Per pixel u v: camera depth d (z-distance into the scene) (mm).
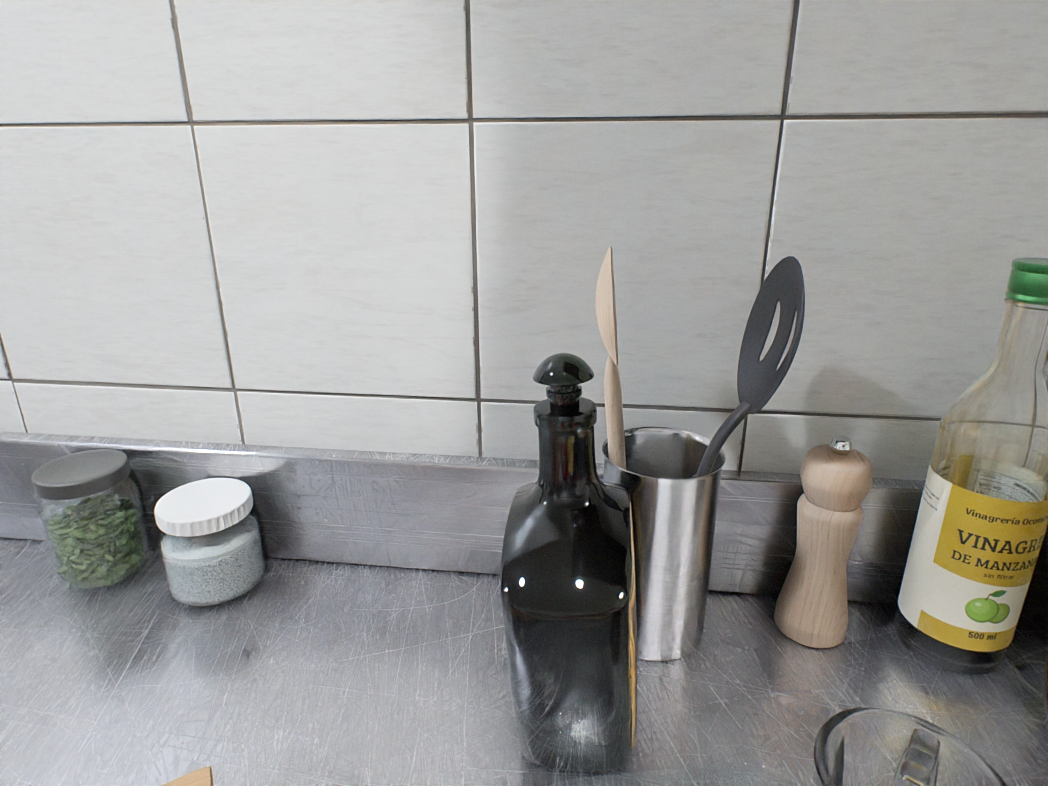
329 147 454
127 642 464
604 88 420
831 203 426
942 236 424
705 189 433
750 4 394
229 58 443
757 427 484
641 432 467
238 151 463
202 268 496
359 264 480
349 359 506
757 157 422
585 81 420
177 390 536
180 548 495
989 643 418
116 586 523
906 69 395
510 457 517
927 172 413
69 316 525
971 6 381
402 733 390
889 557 483
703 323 463
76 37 451
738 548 496
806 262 440
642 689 421
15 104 472
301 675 434
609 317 384
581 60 416
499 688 423
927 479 429
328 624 480
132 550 530
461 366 497
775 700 413
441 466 505
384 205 463
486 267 469
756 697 415
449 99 434
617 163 434
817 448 437
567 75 420
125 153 474
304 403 525
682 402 484
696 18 400
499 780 361
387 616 488
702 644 459
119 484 550
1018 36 383
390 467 511
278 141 457
